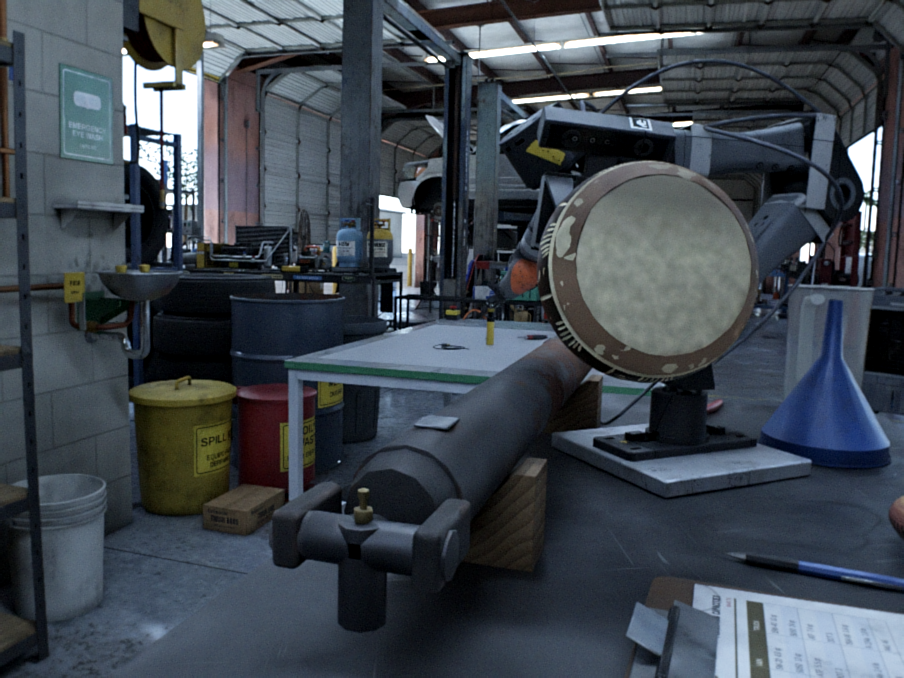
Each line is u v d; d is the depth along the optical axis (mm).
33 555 1964
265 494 3142
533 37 13007
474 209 11807
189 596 2420
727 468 789
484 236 11747
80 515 2217
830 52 10329
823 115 827
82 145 2656
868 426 880
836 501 745
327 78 13008
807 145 840
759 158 828
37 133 2466
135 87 3223
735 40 13498
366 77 6938
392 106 15579
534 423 670
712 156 812
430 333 3642
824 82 11840
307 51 10944
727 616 492
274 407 3289
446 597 523
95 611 2294
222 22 9796
